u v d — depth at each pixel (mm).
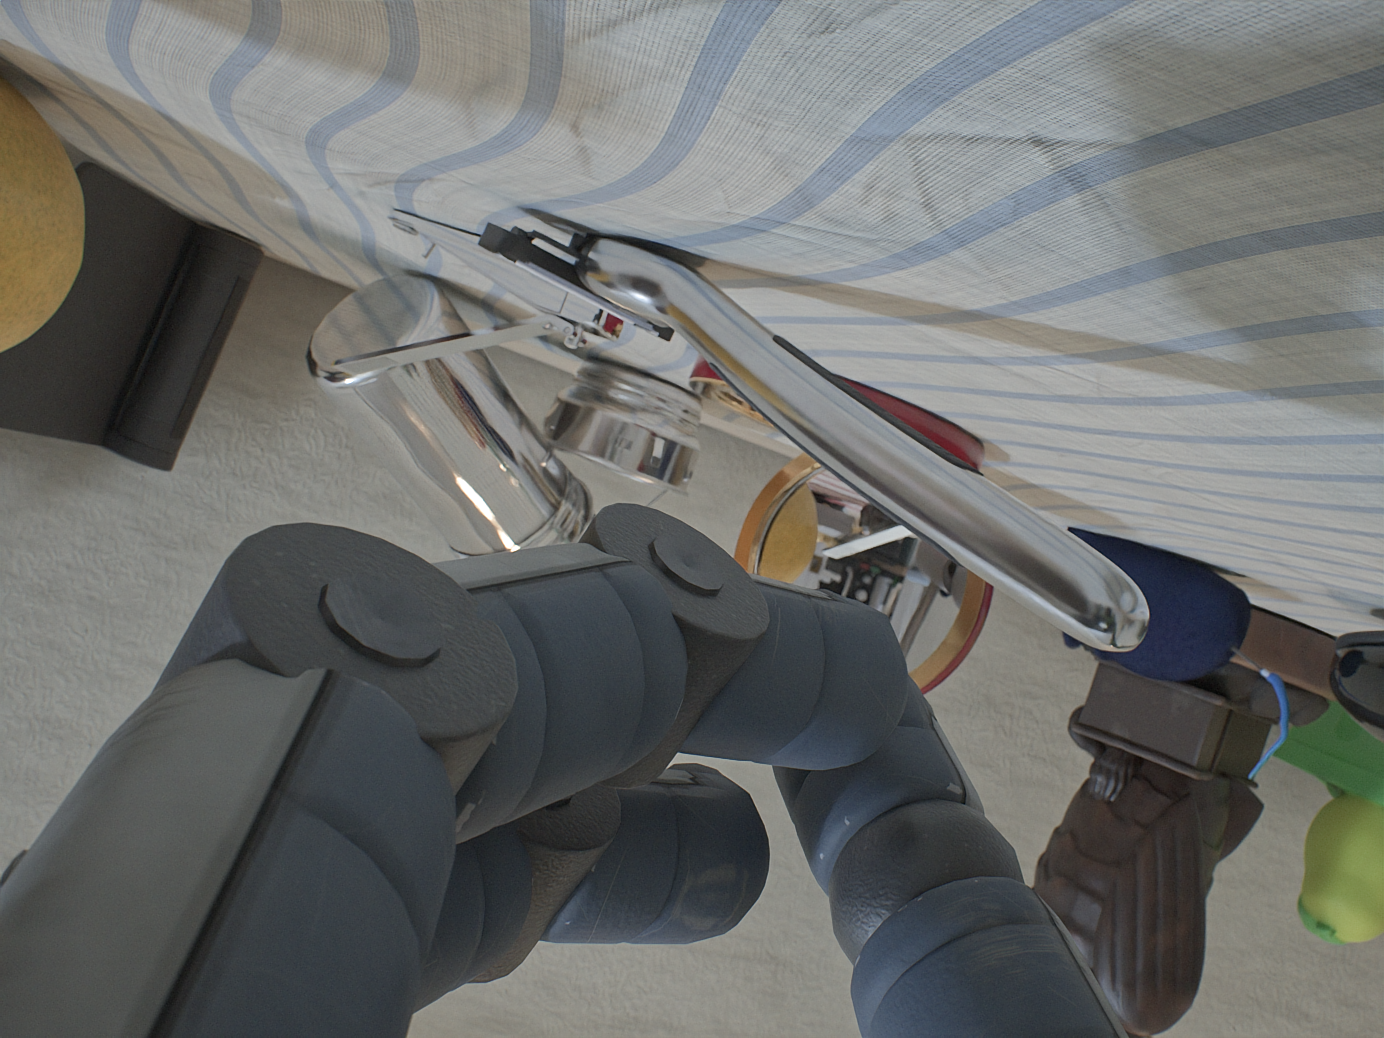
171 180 389
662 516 111
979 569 163
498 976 114
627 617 93
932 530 169
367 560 80
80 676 529
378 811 63
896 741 130
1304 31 87
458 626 79
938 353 239
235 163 316
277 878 55
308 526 79
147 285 455
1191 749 479
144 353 469
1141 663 411
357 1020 54
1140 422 235
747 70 133
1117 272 155
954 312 204
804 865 599
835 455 184
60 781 527
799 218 182
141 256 445
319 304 549
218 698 65
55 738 526
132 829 56
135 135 326
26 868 56
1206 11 89
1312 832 575
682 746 109
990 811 620
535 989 571
